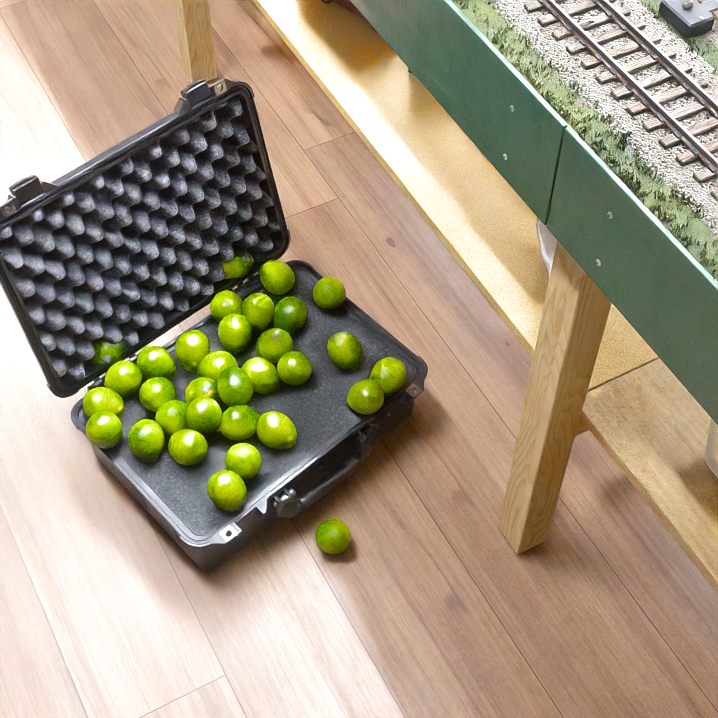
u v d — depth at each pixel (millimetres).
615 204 1073
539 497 1651
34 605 1733
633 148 1089
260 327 1858
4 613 1725
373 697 1652
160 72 2447
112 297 1800
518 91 1152
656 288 1066
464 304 2079
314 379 1831
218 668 1676
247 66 2459
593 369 1562
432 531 1809
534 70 1155
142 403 1761
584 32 1165
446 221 1721
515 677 1671
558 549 1792
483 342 2028
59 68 2452
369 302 2080
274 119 2363
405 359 1856
